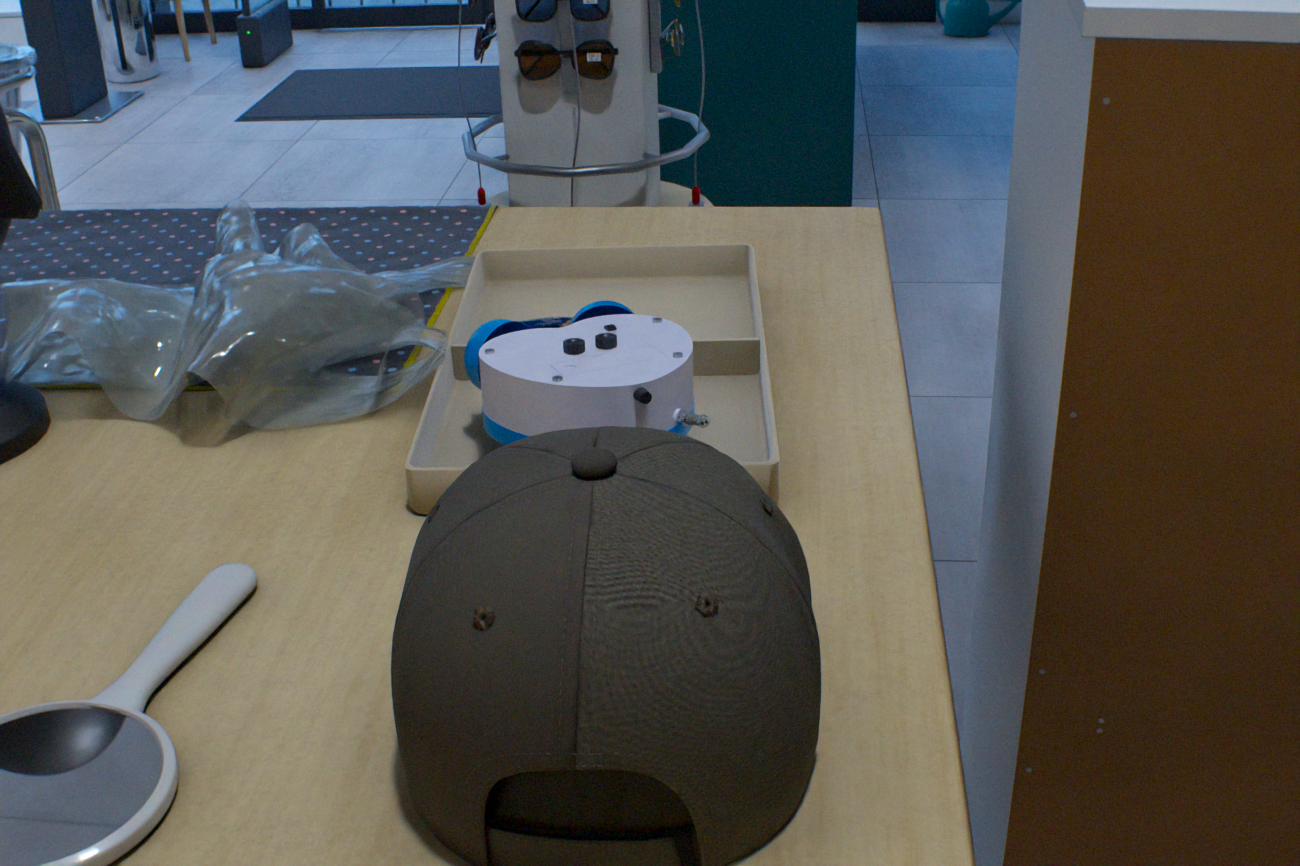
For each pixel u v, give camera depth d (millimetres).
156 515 807
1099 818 875
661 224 1196
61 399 944
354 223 1224
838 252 1127
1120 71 670
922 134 4445
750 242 1152
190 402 933
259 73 5465
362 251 1164
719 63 3339
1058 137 811
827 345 976
